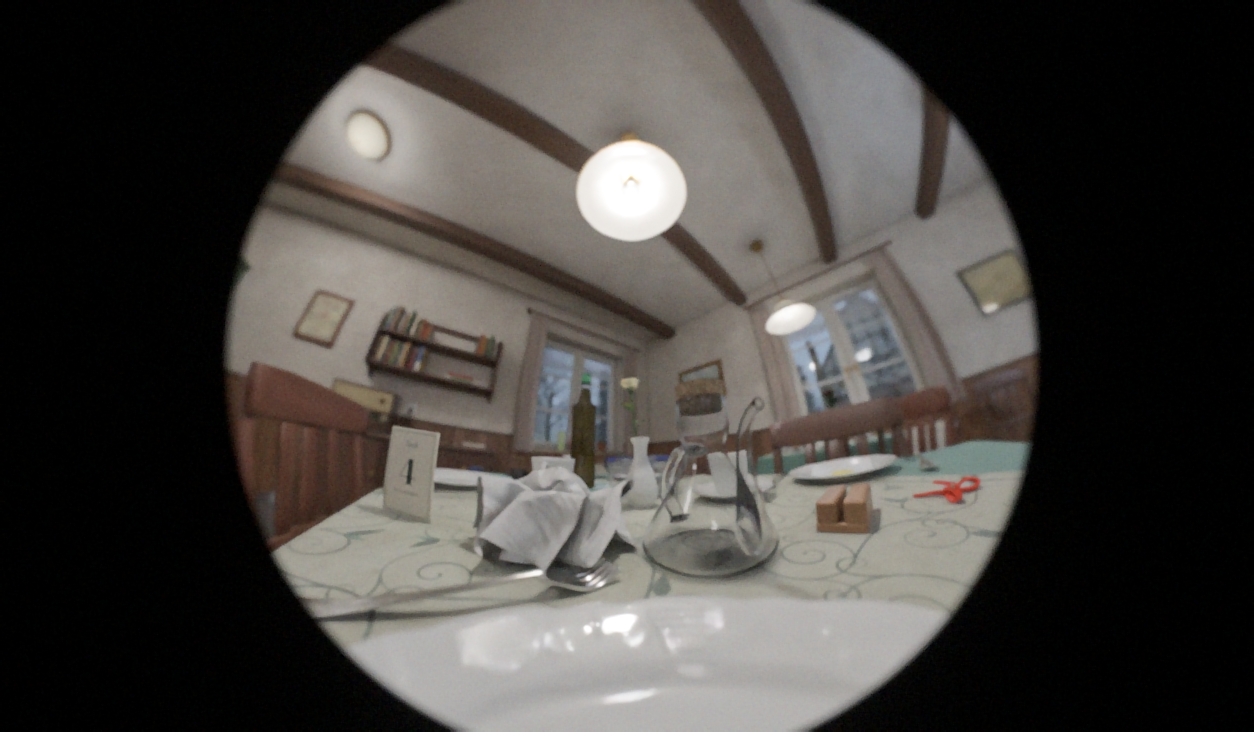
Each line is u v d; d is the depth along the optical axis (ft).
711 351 8.592
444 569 0.295
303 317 2.506
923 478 0.475
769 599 0.189
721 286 7.075
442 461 3.635
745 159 3.519
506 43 1.421
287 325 2.199
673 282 7.545
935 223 2.822
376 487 2.562
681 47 1.712
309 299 2.666
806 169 3.138
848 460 1.156
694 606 0.211
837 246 5.250
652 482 1.092
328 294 3.036
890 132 1.922
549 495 0.501
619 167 2.186
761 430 6.328
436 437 0.615
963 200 2.024
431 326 4.935
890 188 3.028
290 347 2.234
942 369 2.668
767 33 1.255
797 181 3.729
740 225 5.209
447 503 0.755
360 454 1.117
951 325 2.652
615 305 8.088
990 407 1.717
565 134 3.069
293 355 2.279
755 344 7.221
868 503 0.383
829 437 1.604
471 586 0.227
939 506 0.267
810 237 5.176
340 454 2.221
